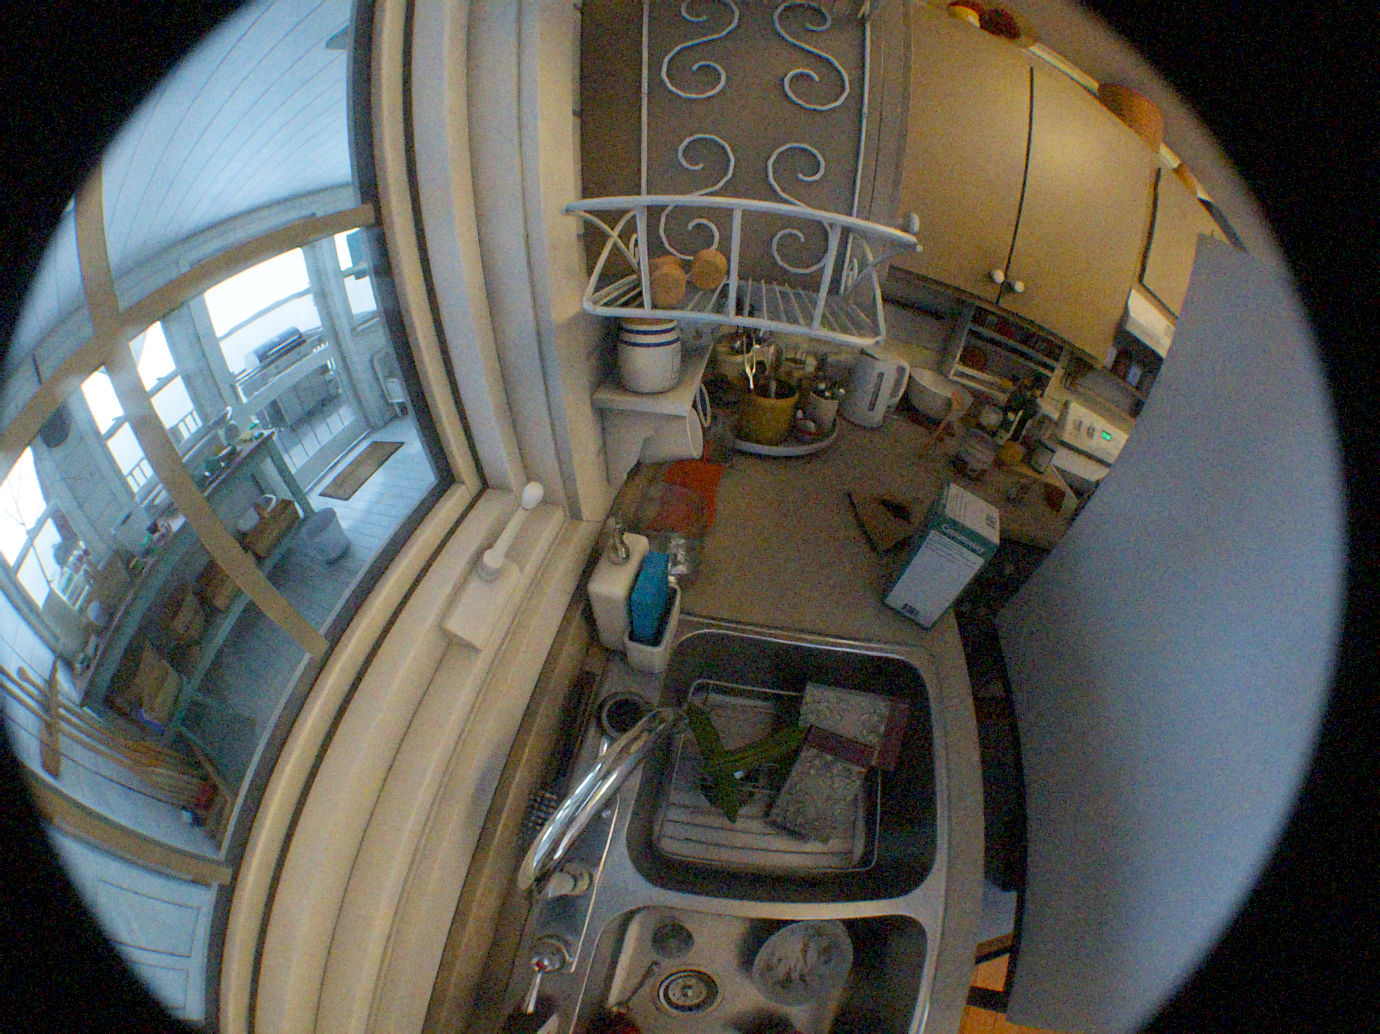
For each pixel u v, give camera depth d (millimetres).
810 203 258
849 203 247
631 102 207
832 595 619
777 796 521
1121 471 352
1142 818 151
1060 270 487
